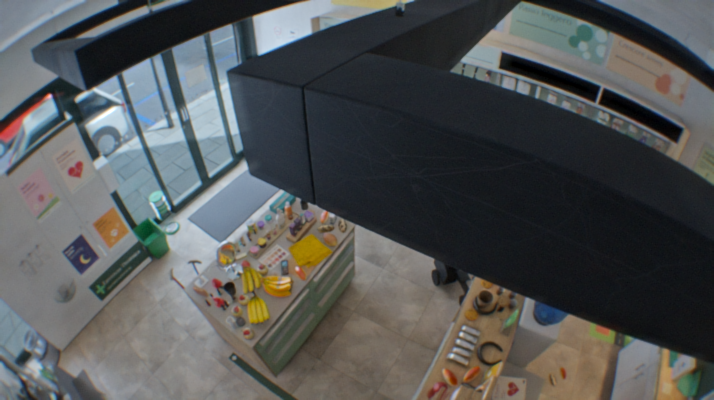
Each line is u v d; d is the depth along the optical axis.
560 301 0.124
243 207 4.119
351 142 0.139
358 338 2.829
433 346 2.738
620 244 0.092
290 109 0.147
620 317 0.107
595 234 0.097
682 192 0.082
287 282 2.174
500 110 0.120
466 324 1.951
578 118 0.120
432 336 2.816
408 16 0.247
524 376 2.033
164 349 2.604
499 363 1.545
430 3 0.307
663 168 0.094
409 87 0.134
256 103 0.158
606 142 0.106
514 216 0.115
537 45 2.360
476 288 2.156
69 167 2.165
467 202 0.124
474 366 1.723
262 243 2.481
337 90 0.131
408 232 0.153
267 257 2.448
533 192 0.104
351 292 3.212
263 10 0.617
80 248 2.455
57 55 0.412
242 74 0.152
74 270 2.416
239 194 4.306
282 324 2.186
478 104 0.124
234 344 2.468
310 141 0.153
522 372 2.062
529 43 2.393
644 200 0.080
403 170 0.133
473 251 0.137
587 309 0.117
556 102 2.539
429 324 2.914
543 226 0.109
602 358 2.352
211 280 2.269
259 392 2.395
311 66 0.153
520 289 0.134
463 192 0.122
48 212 2.039
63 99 2.115
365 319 2.980
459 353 1.785
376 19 0.234
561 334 2.664
